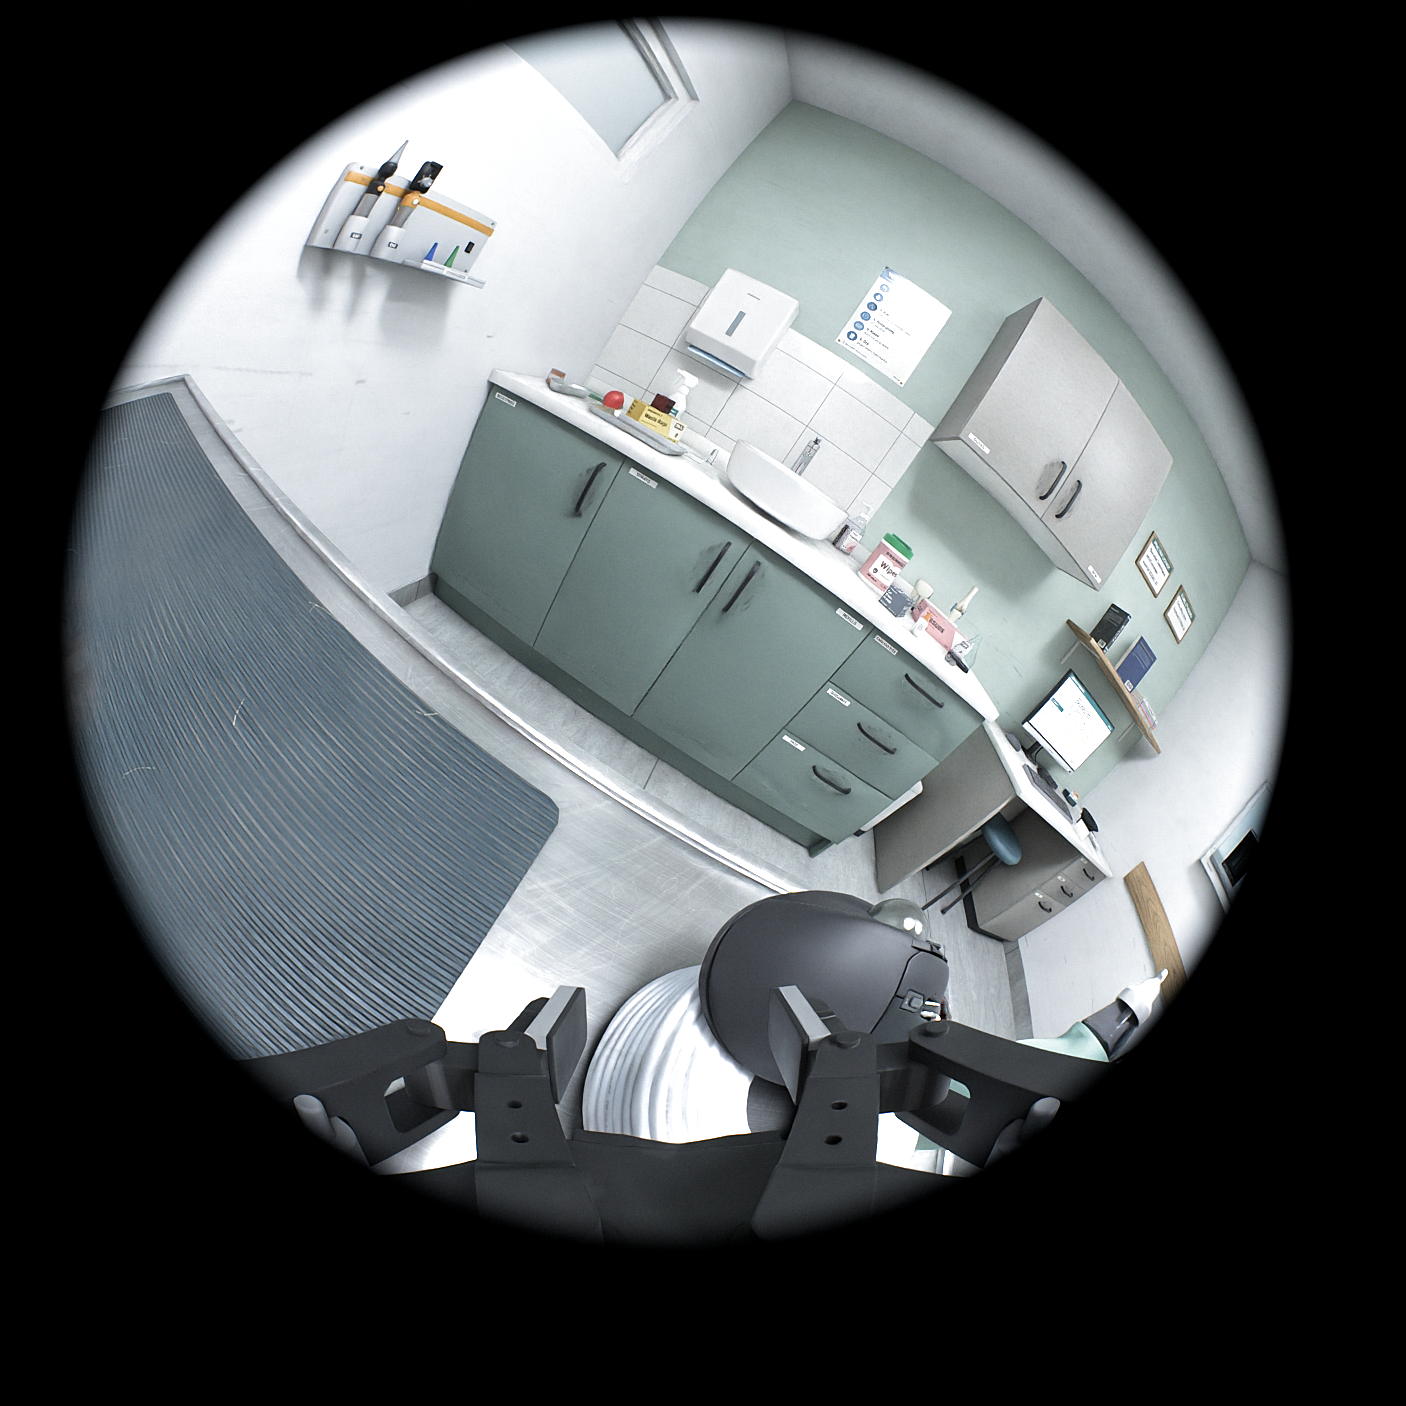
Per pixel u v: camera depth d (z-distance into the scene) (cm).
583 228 87.4
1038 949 128.5
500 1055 5.1
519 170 53.9
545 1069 5.8
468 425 115.2
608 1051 11.9
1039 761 165.7
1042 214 63.2
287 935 9.3
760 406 146.3
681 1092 9.3
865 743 123.5
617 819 24.9
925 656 106.5
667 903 21.7
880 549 123.0
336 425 69.8
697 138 78.4
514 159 49.9
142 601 12.0
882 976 11.5
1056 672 148.6
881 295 115.8
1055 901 129.5
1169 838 90.6
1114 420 80.3
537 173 58.2
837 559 131.1
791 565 109.8
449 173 42.3
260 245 23.3
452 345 85.8
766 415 147.1
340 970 9.8
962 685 106.2
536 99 35.9
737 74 52.2
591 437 109.9
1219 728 84.0
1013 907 136.7
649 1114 8.3
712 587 117.8
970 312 107.1
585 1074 11.8
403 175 35.0
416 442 99.2
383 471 94.1
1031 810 164.5
